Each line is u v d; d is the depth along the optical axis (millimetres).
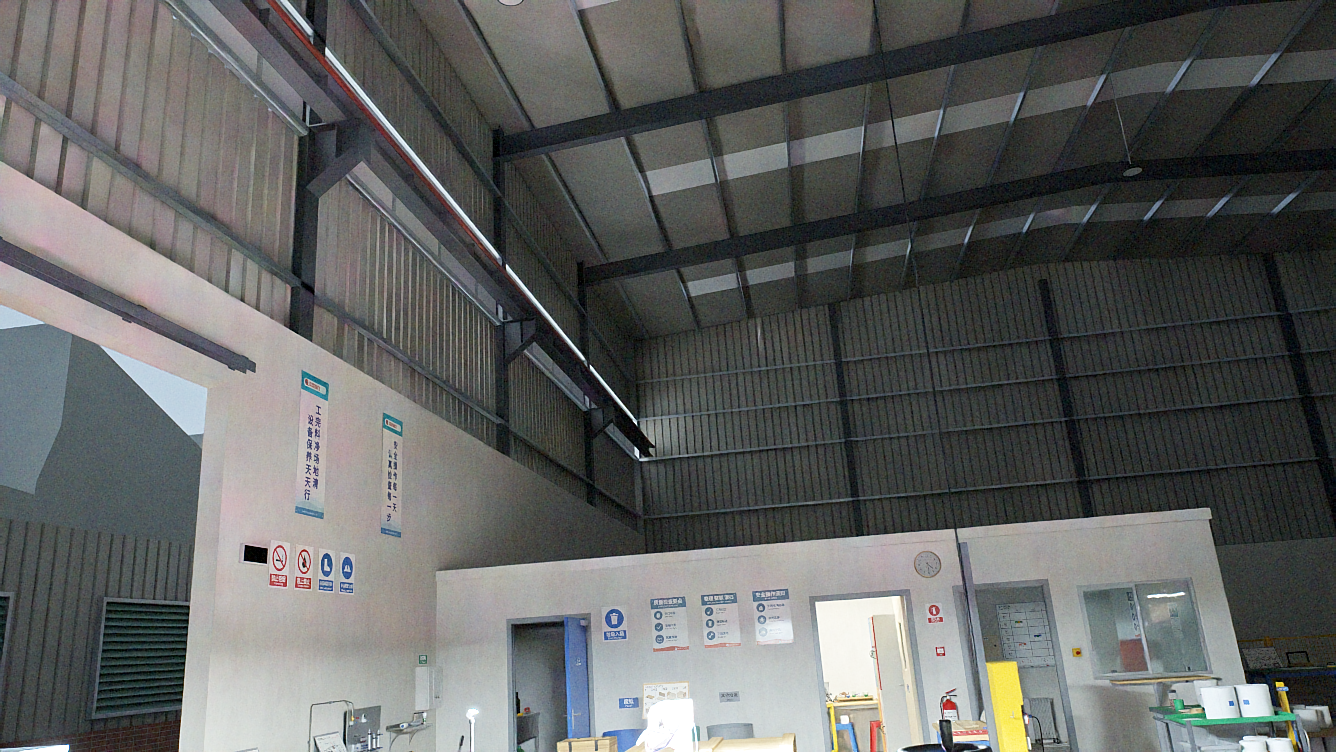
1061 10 15184
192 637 6931
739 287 24355
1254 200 22432
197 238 7525
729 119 16857
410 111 12414
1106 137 19654
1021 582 10125
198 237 7540
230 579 7205
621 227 20374
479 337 14240
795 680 10227
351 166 9272
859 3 14268
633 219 20091
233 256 7999
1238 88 17903
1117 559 10042
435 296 12597
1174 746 8266
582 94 15473
